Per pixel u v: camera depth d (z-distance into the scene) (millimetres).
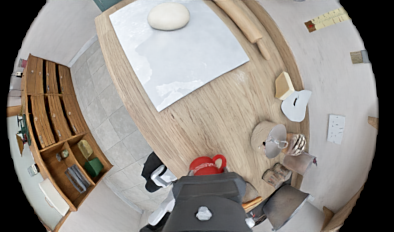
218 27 229
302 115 284
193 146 274
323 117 212
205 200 75
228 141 290
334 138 153
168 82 229
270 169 349
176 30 214
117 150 1085
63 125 544
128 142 1102
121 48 211
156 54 216
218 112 275
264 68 286
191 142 272
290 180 421
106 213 633
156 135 255
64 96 635
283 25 197
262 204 390
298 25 140
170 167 271
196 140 274
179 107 257
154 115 249
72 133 825
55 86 476
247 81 280
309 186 323
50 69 355
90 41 761
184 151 272
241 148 301
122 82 225
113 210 769
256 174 333
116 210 812
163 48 216
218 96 270
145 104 243
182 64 229
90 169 769
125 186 1147
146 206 1238
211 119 274
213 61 239
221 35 234
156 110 249
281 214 245
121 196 1093
